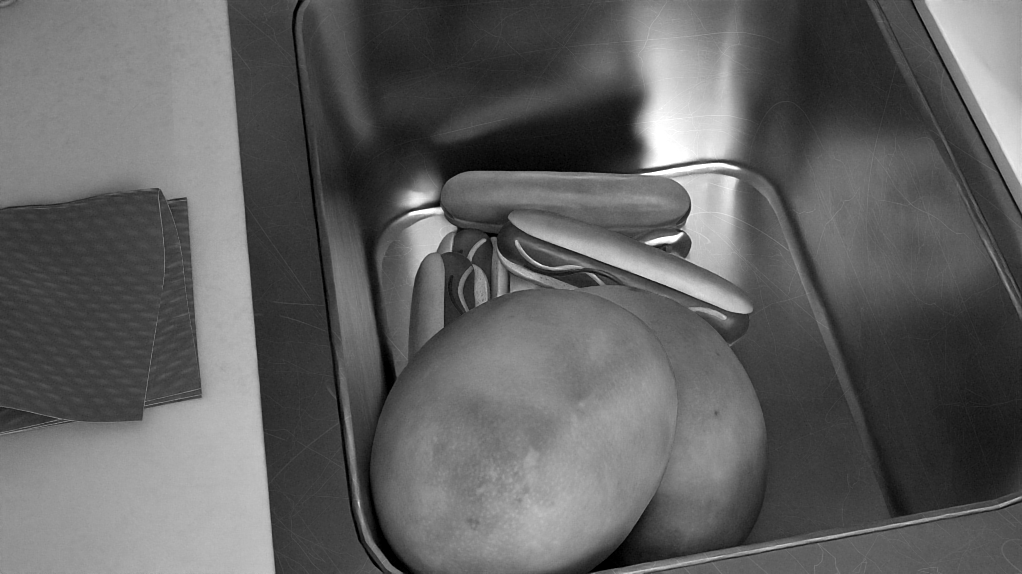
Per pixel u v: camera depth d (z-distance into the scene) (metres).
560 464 0.507
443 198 0.818
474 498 0.503
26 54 0.683
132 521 0.530
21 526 0.531
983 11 0.656
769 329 0.798
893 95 0.665
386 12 0.738
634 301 0.678
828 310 0.796
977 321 0.608
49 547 0.525
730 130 0.849
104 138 0.648
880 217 0.702
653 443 0.551
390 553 0.605
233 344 0.577
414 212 0.856
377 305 0.816
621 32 0.777
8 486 0.541
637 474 0.542
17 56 0.683
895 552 0.510
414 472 0.518
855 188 0.730
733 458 0.644
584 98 0.811
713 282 0.764
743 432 0.654
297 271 0.596
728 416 0.650
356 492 0.533
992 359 0.599
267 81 0.664
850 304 0.760
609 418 0.528
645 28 0.778
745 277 0.821
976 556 0.507
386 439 0.541
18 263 0.584
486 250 0.793
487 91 0.794
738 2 0.774
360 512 0.528
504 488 0.500
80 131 0.651
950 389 0.646
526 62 0.782
